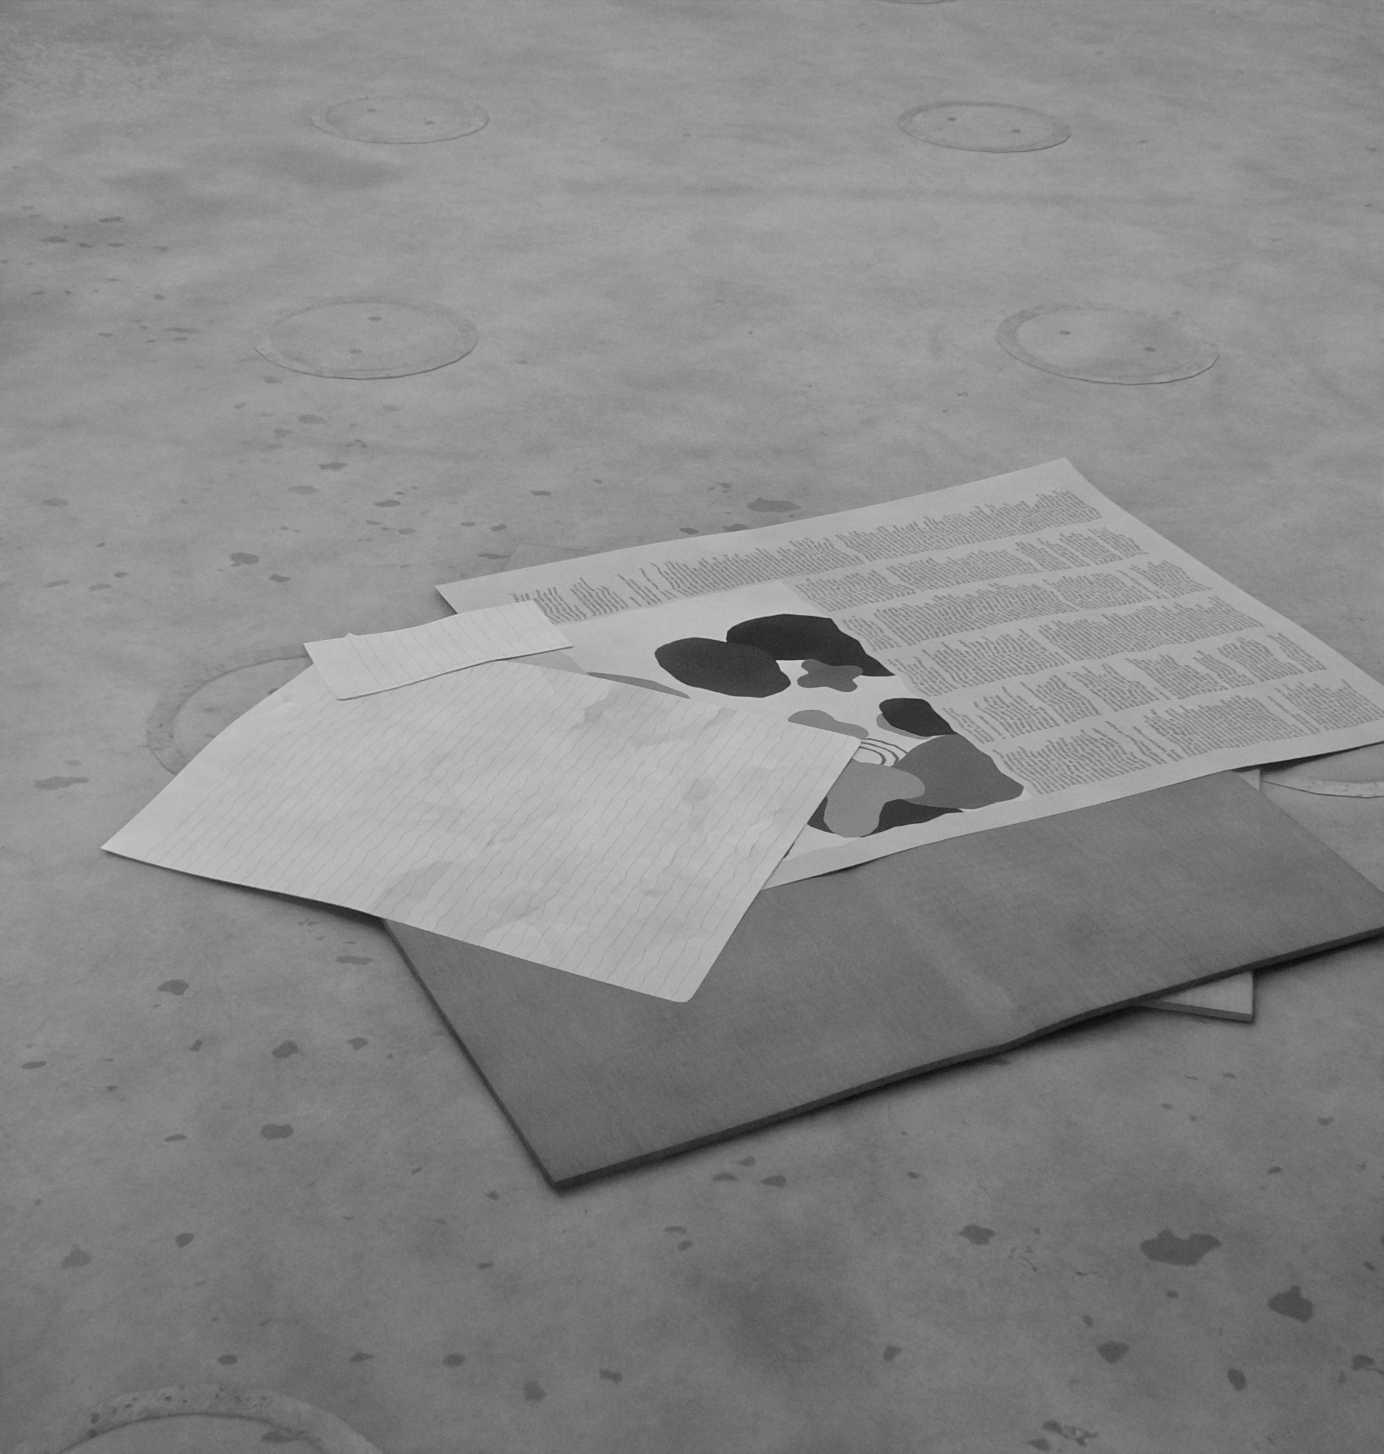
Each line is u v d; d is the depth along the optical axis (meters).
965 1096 0.902
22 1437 0.743
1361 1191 0.863
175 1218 0.830
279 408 1.447
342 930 0.982
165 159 1.863
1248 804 1.074
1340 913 1.003
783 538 1.310
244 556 1.274
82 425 1.415
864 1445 0.751
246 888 1.005
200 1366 0.771
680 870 1.008
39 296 1.597
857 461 1.408
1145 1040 0.936
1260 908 1.002
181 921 0.983
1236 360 1.569
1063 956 0.964
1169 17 2.368
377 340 1.547
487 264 1.681
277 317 1.576
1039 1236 0.837
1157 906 1.000
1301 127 2.047
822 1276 0.816
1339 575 1.298
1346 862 1.037
